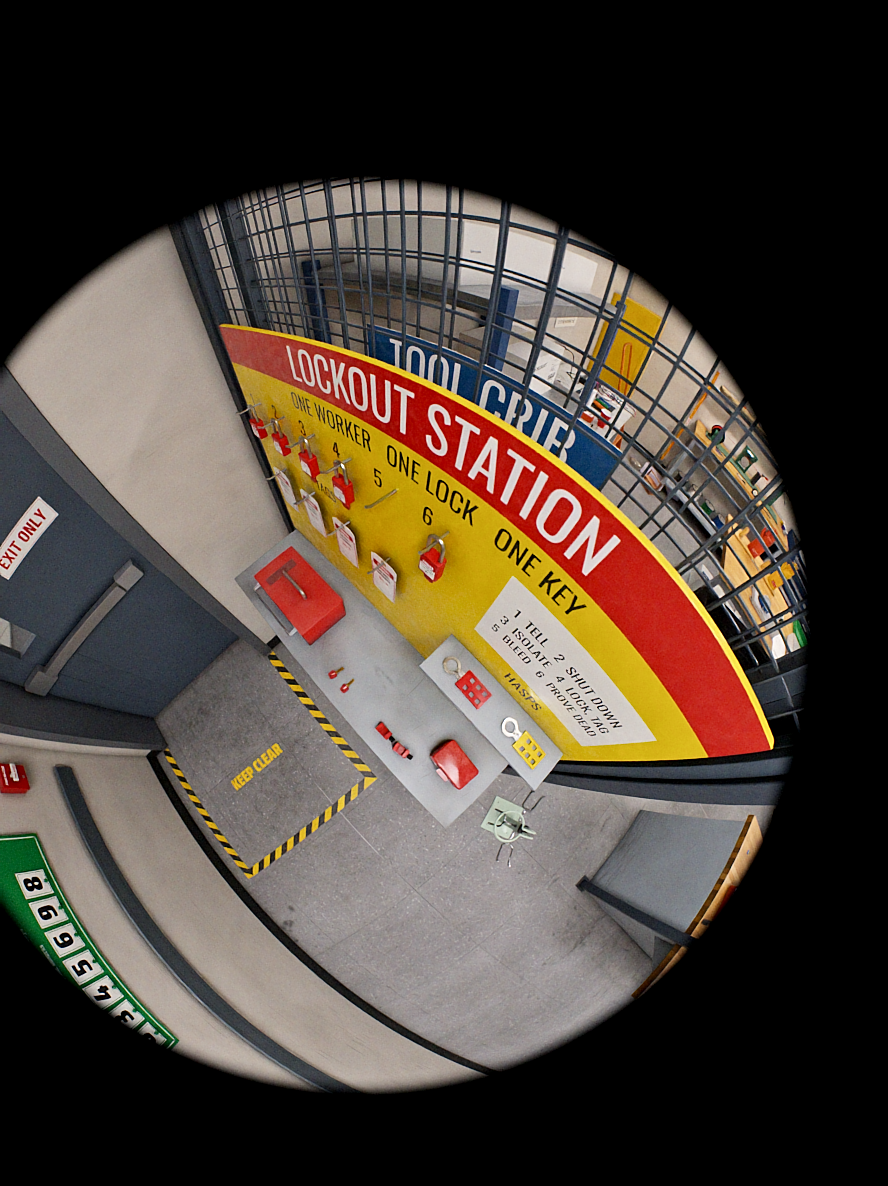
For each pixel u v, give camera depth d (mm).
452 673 606
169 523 829
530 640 417
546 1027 845
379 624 980
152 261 235
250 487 966
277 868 1509
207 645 1775
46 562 699
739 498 1518
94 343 305
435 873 1452
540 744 551
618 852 1284
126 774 1367
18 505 504
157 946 666
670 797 295
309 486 706
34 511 564
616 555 214
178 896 1018
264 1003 762
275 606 1025
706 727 193
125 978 438
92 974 344
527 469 238
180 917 915
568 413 216
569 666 372
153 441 604
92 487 550
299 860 1524
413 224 250
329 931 1359
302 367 365
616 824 1399
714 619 883
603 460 220
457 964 1214
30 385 255
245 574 1074
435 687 906
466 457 289
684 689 208
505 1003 1031
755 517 1413
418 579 596
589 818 1446
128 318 315
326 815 1606
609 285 88
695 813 1278
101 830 927
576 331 1311
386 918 1375
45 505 587
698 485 1958
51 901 442
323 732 1761
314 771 1692
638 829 1280
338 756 1712
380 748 862
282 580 933
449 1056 828
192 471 761
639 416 2115
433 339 894
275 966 1048
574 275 374
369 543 667
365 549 710
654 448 2215
